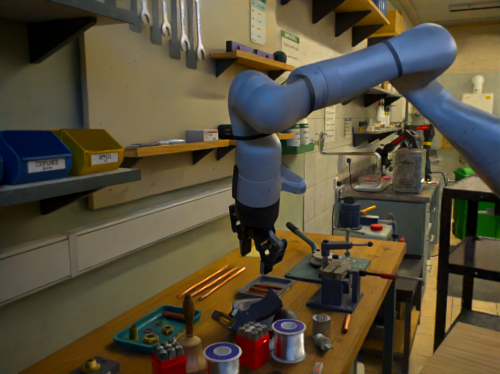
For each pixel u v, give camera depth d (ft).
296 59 7.913
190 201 4.883
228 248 6.033
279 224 7.668
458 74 23.363
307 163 8.772
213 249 5.668
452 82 23.523
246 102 2.090
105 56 3.673
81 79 3.530
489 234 17.295
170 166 4.570
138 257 4.355
